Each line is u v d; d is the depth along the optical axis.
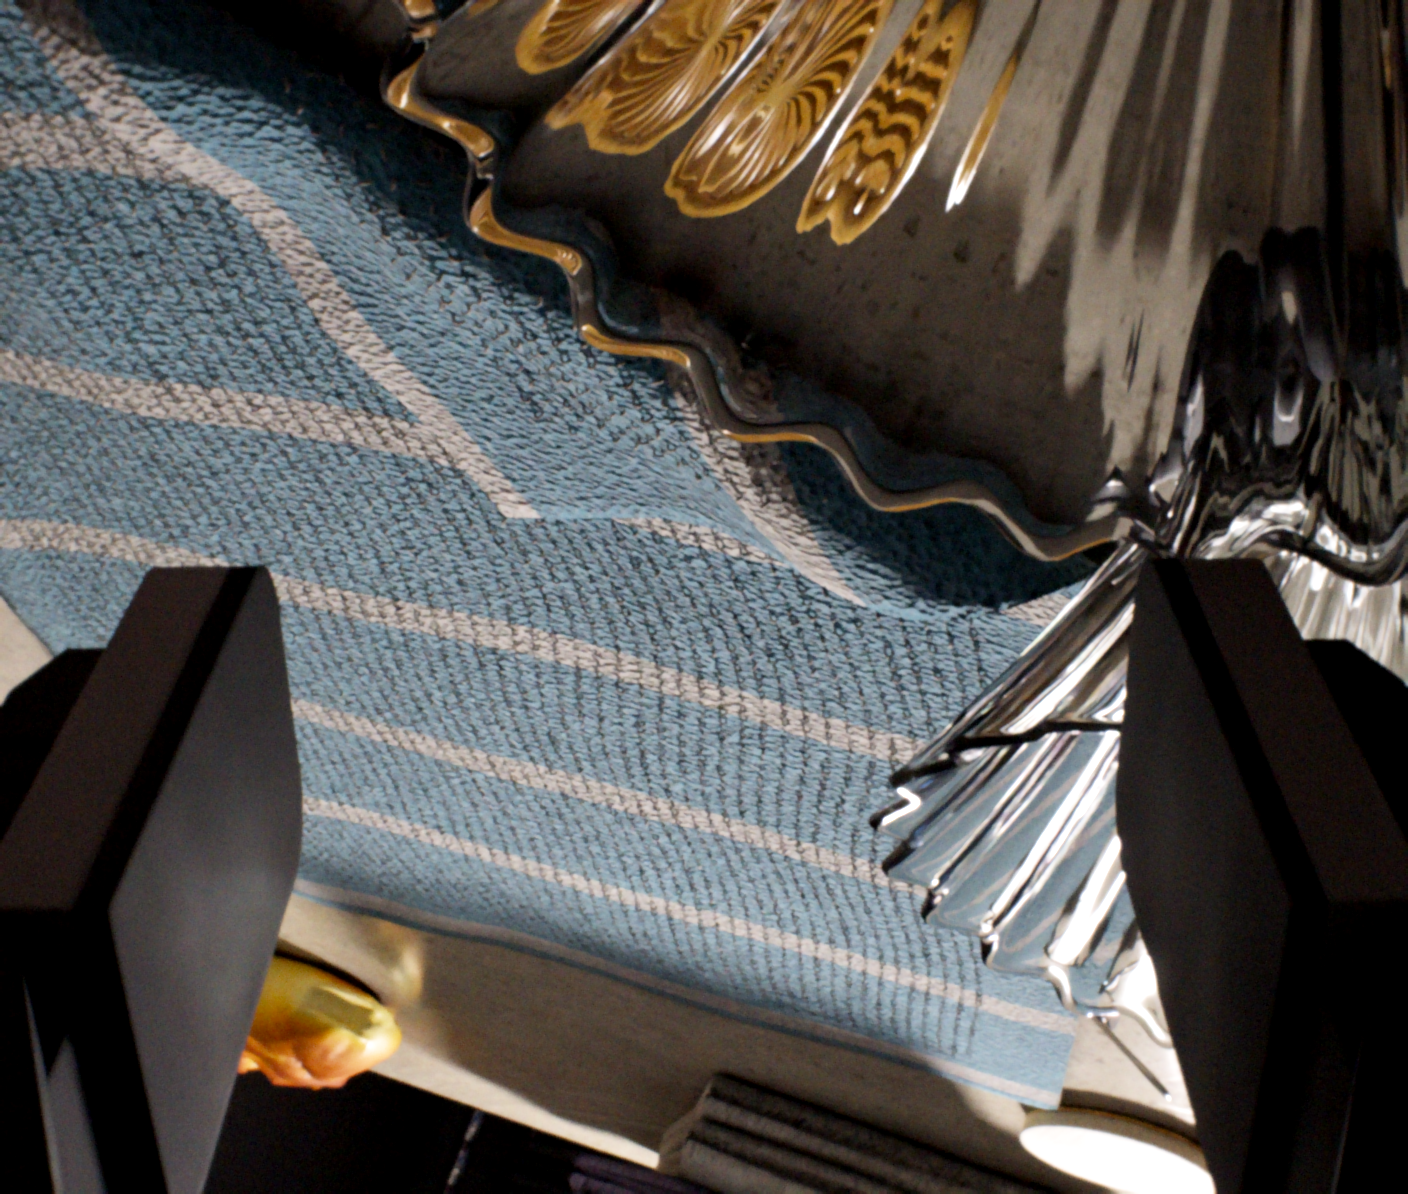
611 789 0.582
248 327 0.417
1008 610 0.413
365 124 0.325
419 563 0.491
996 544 0.369
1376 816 0.093
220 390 0.446
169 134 0.330
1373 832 0.092
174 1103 0.097
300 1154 1.994
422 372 0.394
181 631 0.110
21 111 0.372
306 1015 0.911
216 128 0.328
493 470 0.421
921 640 0.441
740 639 0.470
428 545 0.481
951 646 0.436
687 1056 0.846
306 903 0.834
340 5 0.322
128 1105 0.093
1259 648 0.107
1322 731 0.100
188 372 0.443
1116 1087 0.692
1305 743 0.099
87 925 0.088
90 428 0.486
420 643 0.536
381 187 0.331
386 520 0.476
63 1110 0.085
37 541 0.561
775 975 0.691
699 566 0.445
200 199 0.379
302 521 0.493
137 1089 0.092
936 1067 0.722
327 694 0.594
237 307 0.411
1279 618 0.110
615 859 0.634
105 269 0.413
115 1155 0.092
